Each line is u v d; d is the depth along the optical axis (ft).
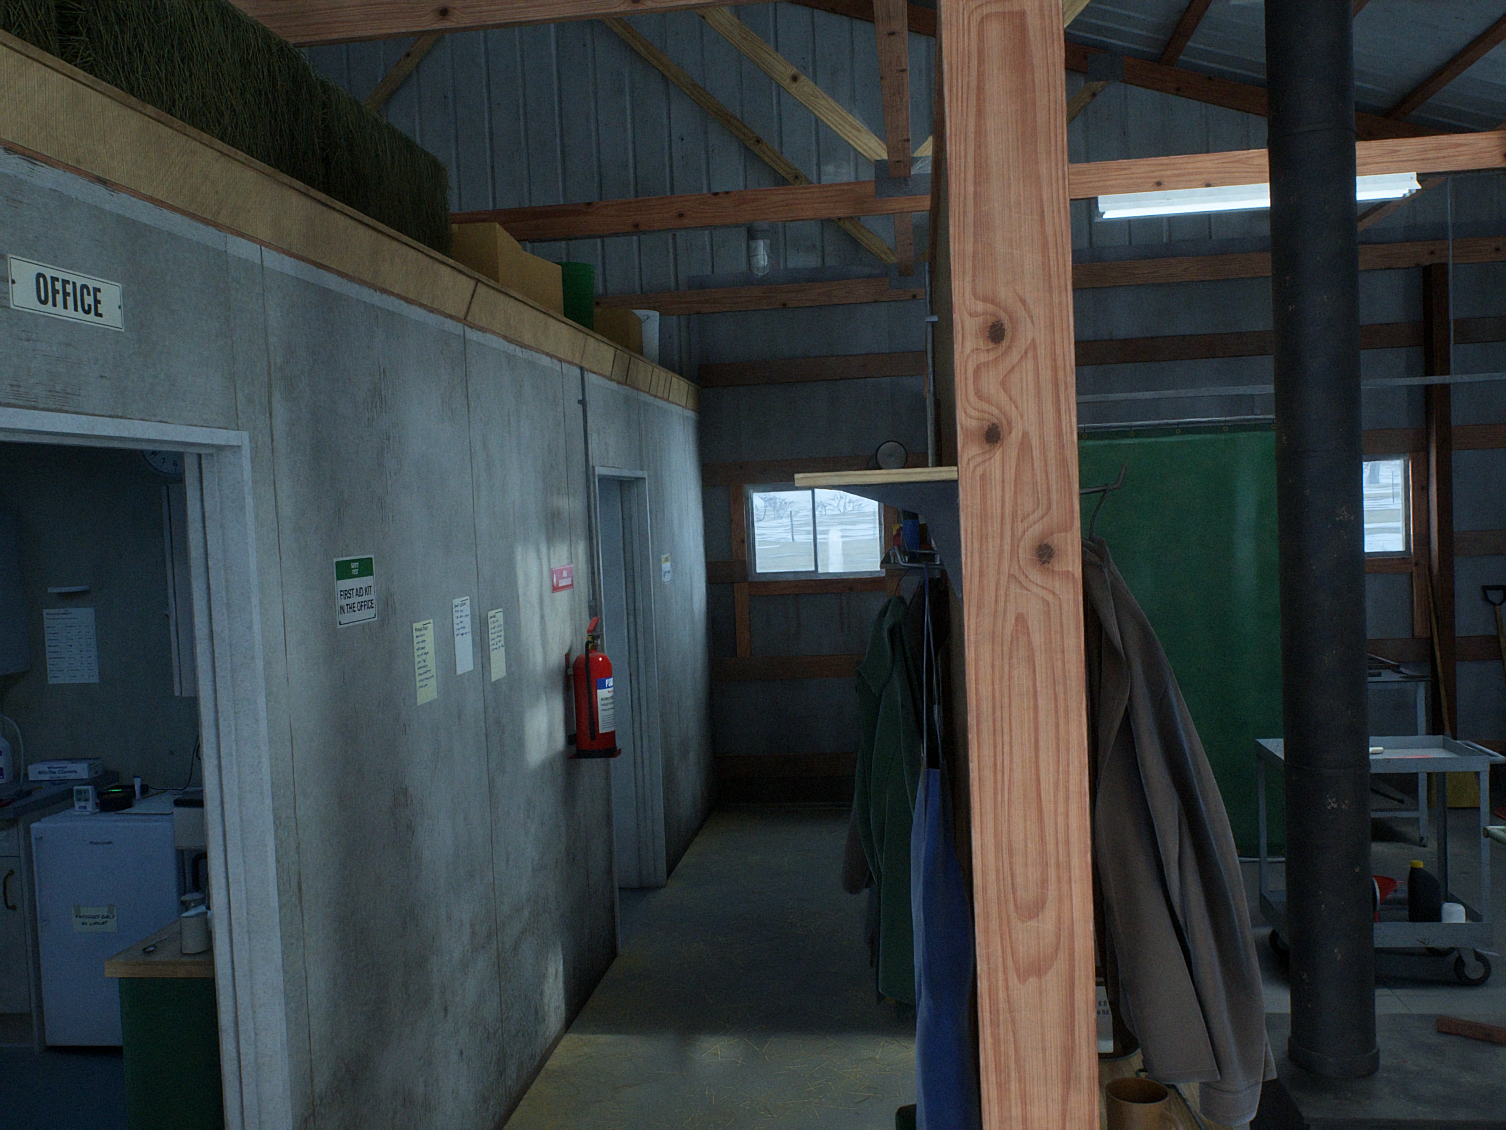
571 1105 13.578
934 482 6.455
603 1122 13.165
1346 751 8.116
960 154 5.057
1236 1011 5.772
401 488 11.181
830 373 26.344
